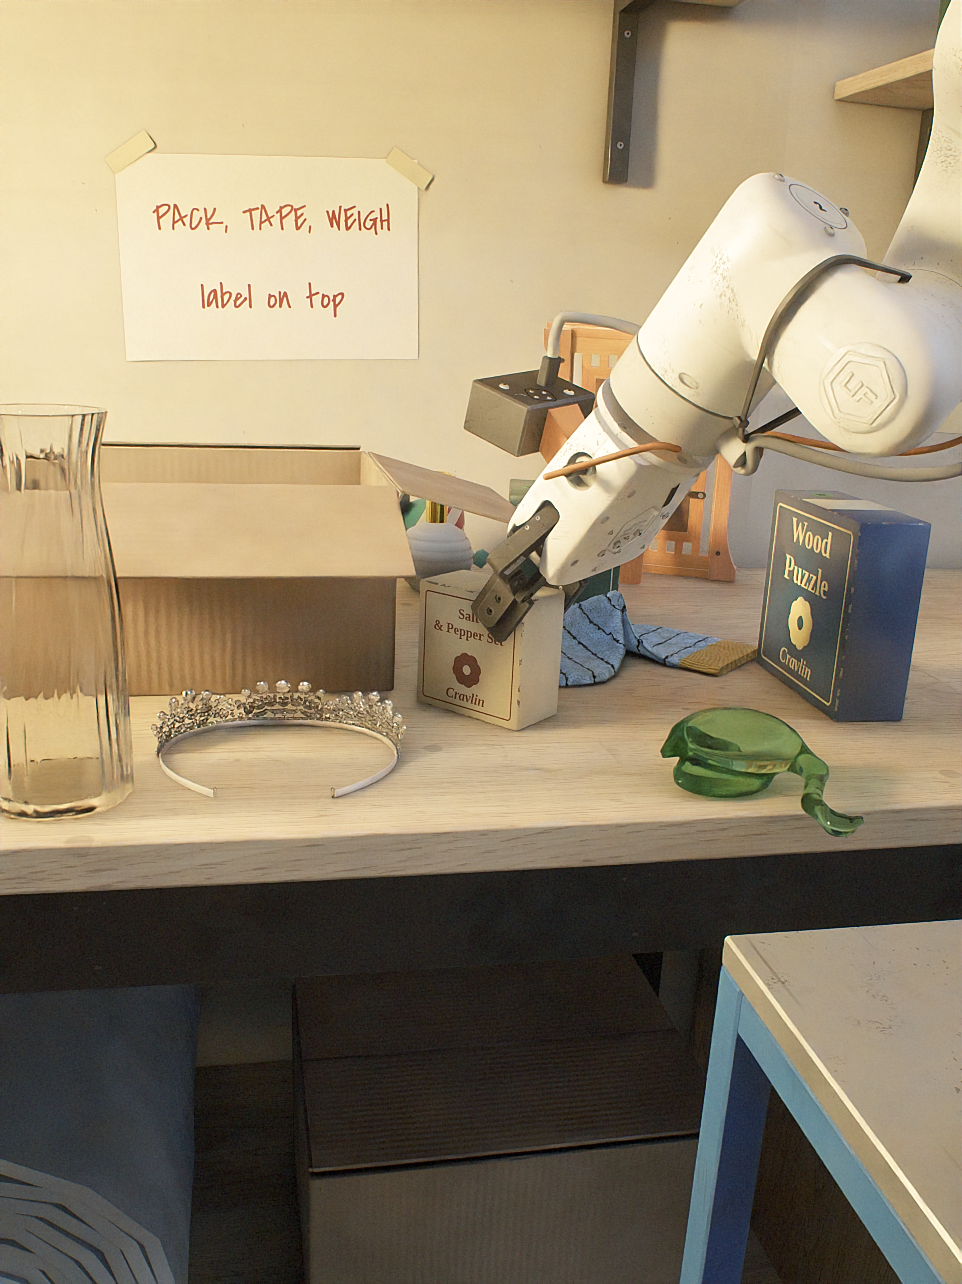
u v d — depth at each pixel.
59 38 1.075
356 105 1.145
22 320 1.140
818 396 0.539
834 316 0.524
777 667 0.874
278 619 0.776
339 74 1.134
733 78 1.209
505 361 1.247
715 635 0.989
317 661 0.789
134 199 1.128
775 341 0.546
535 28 1.157
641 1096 0.997
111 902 0.608
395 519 0.728
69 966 0.613
